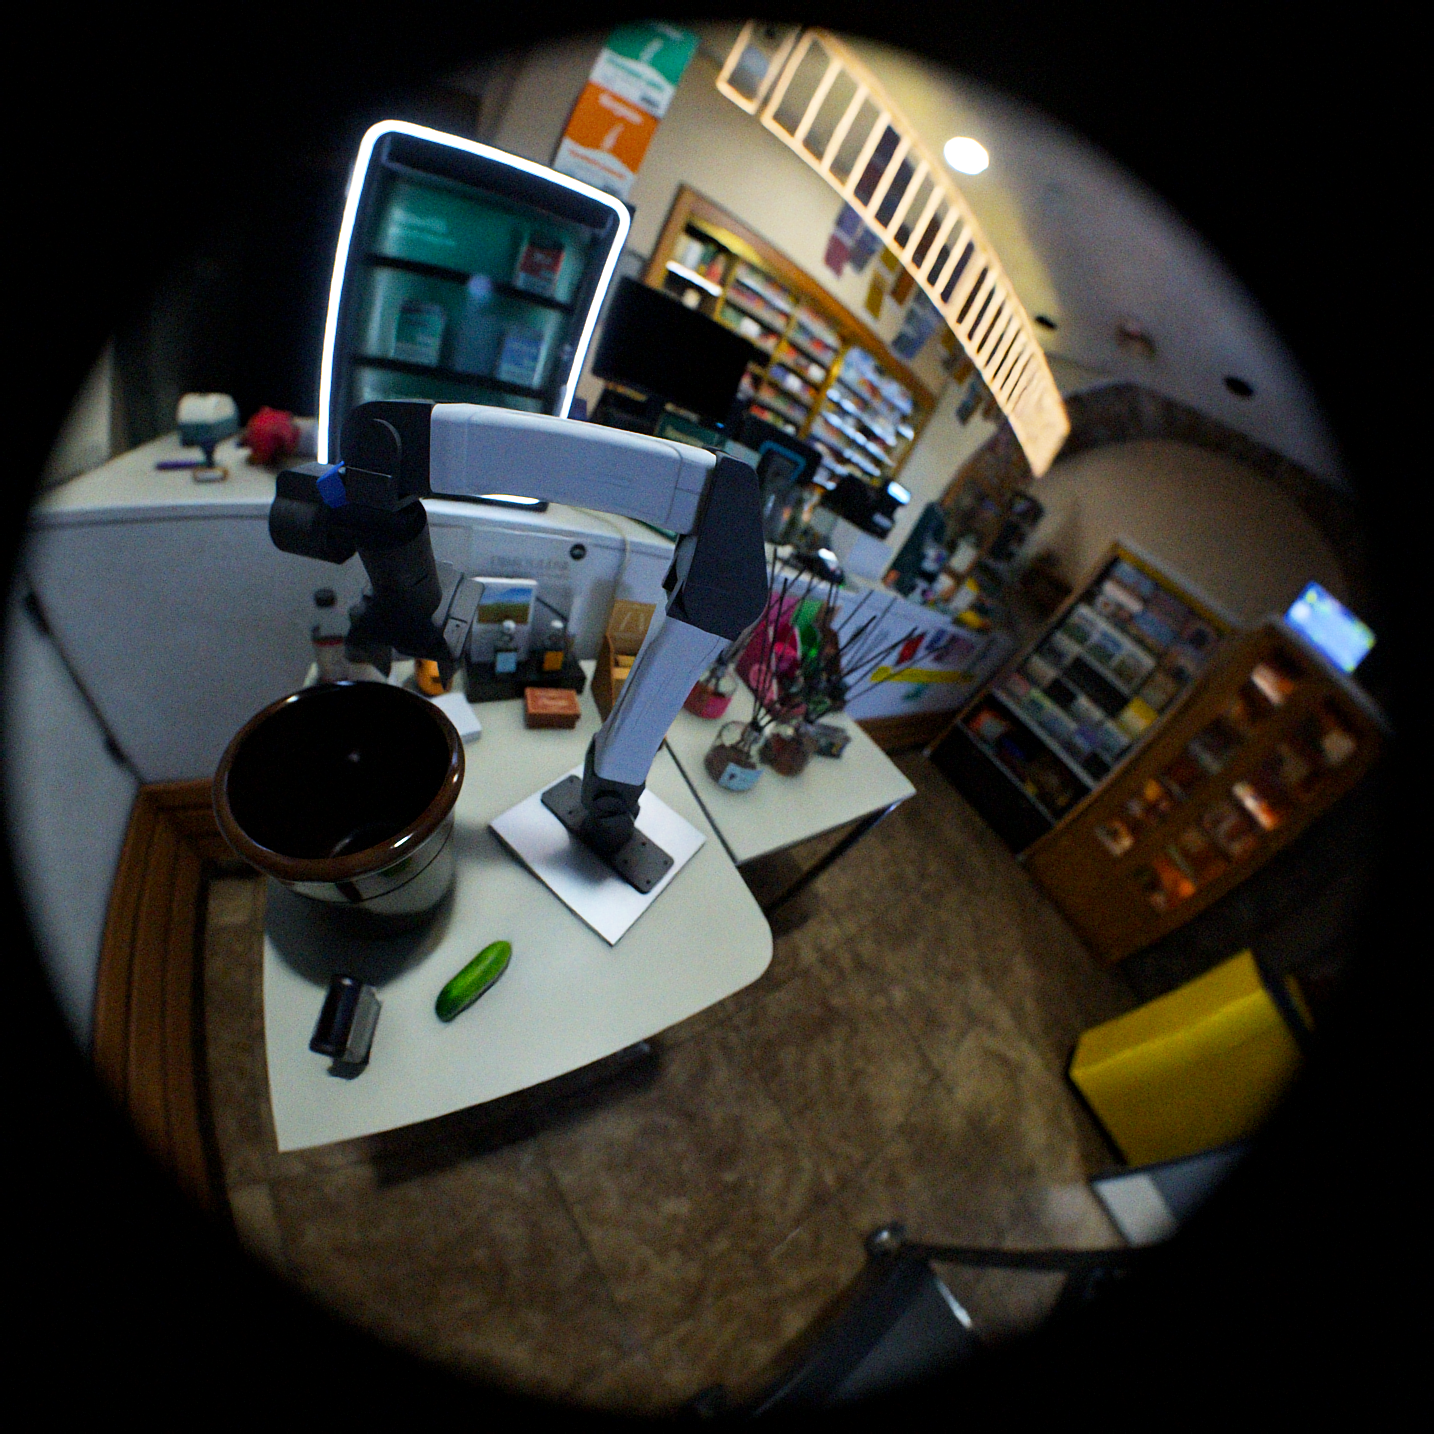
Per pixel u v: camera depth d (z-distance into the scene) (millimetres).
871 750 1017
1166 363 1120
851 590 1204
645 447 224
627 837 515
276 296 1960
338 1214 370
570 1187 607
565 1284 433
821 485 2917
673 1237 574
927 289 967
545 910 432
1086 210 670
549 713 620
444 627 345
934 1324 353
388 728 346
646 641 346
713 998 424
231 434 492
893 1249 533
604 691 697
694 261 1439
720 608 286
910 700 2060
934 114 612
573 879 465
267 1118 432
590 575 740
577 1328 361
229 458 431
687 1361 341
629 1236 554
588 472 230
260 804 242
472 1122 641
